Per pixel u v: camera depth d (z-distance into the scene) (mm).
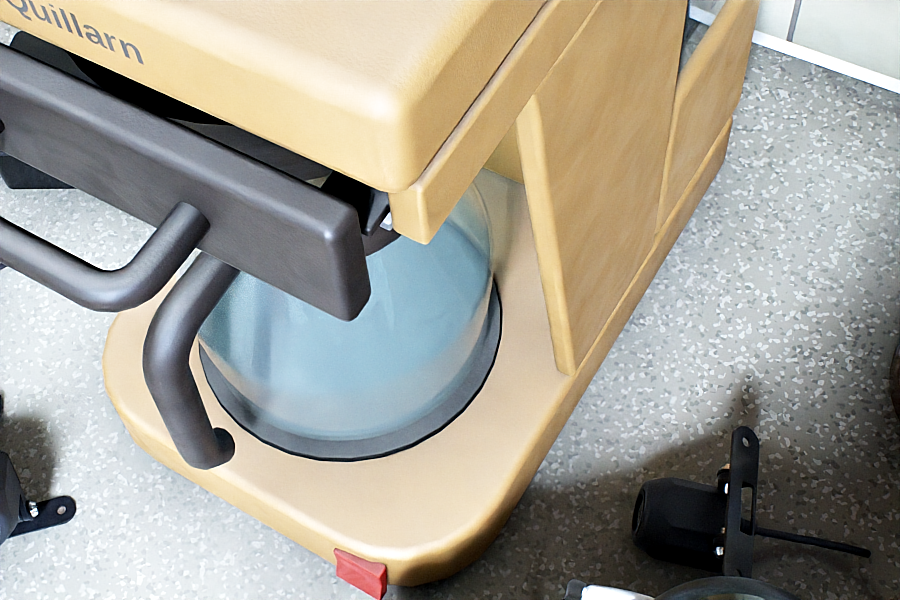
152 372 496
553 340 582
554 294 531
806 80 738
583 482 633
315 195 360
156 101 485
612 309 620
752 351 657
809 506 612
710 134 643
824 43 732
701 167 665
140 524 654
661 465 632
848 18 709
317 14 336
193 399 516
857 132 715
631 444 640
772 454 628
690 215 687
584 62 425
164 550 645
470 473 594
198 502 656
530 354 621
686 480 596
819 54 740
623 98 482
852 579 592
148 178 389
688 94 568
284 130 351
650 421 645
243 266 400
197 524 650
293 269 380
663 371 658
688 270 686
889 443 622
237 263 400
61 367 708
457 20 331
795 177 706
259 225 370
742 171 713
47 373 707
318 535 594
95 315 722
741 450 581
